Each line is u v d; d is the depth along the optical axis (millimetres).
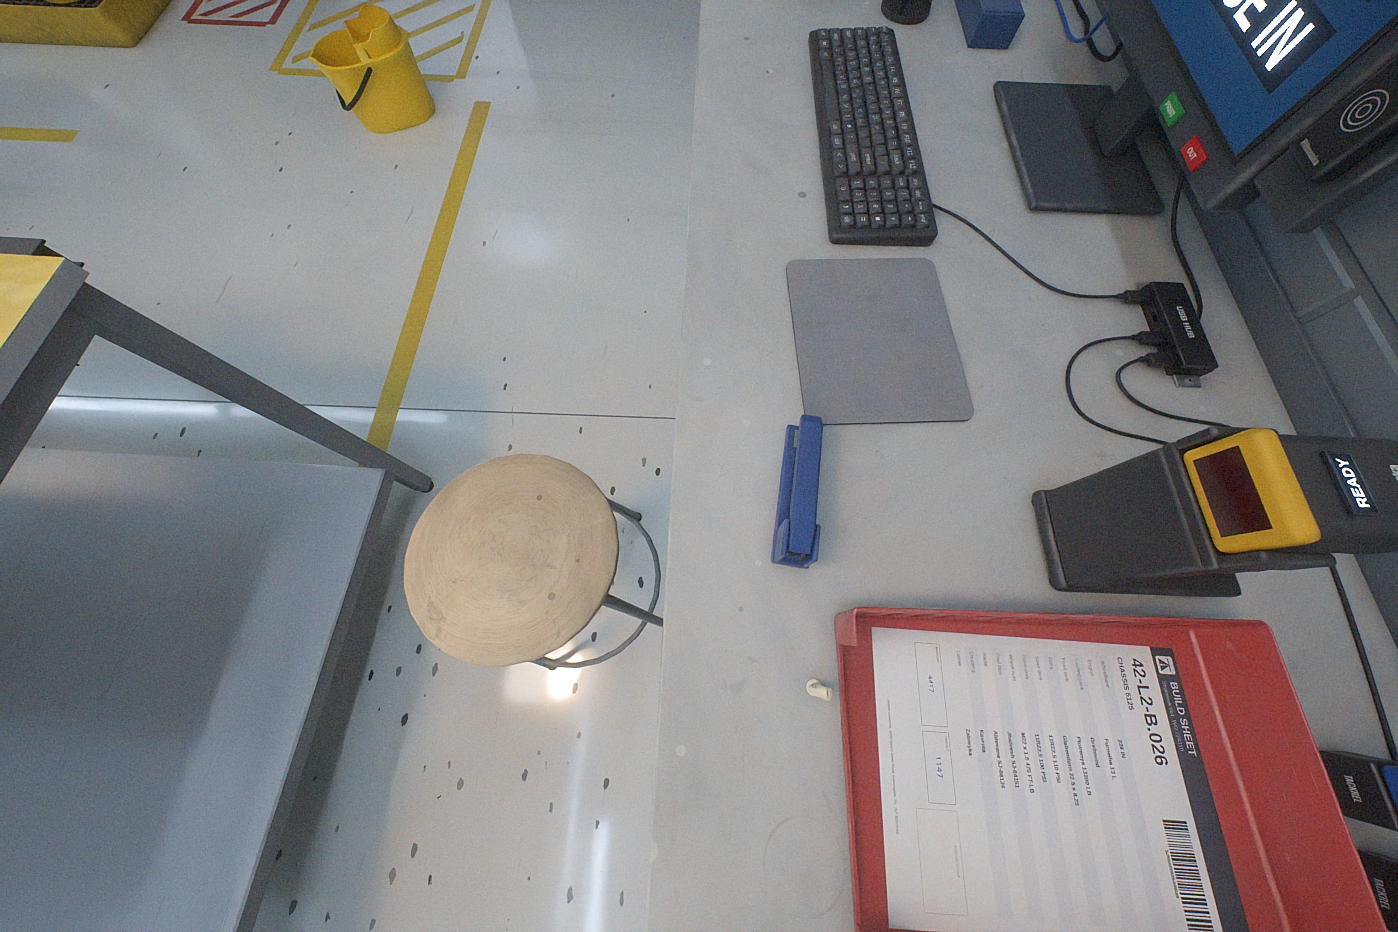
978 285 571
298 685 1007
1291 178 401
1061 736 393
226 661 1021
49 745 959
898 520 463
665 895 354
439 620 663
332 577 1089
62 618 1046
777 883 357
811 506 409
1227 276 579
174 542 1111
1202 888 358
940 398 509
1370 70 352
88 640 1031
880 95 661
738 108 681
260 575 1088
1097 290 572
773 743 391
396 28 1762
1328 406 481
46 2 2004
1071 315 558
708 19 758
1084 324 553
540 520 718
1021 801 376
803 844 367
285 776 954
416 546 700
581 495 733
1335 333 497
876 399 507
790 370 522
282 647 1034
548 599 676
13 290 561
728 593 434
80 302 604
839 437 494
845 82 677
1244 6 435
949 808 373
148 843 904
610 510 732
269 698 997
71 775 941
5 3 2004
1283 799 356
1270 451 277
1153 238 605
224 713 985
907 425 501
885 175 613
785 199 617
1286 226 404
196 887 881
